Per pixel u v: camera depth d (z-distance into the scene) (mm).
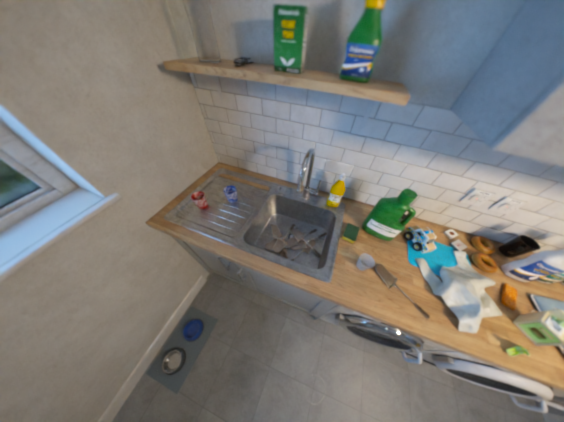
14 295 458
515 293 651
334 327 1296
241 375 1081
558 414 937
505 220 746
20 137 470
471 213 784
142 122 655
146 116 662
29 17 350
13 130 448
